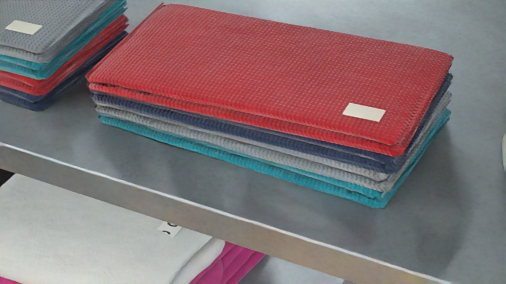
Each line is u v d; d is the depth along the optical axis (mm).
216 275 1112
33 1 853
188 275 1029
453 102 812
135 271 1013
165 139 782
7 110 829
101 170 762
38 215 1085
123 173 758
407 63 755
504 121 789
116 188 759
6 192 1126
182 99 740
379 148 691
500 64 852
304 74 750
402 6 934
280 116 713
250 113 723
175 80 750
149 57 777
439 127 770
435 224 700
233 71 756
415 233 694
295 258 713
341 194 721
